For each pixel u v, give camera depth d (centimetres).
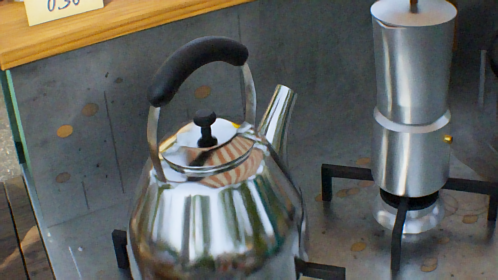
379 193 87.8
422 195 79.4
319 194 90.6
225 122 69.3
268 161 66.9
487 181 88.9
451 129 102.1
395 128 76.9
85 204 91.7
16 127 103.3
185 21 88.4
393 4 74.4
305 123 103.0
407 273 75.7
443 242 79.5
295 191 69.3
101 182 91.6
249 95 71.4
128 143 91.2
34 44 79.2
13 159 305.2
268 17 93.6
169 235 64.2
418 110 75.2
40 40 79.5
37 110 83.9
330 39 99.4
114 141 90.2
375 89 106.6
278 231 65.4
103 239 86.5
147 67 88.5
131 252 68.8
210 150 65.2
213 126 68.6
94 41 82.4
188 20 88.6
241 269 63.7
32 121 84.1
